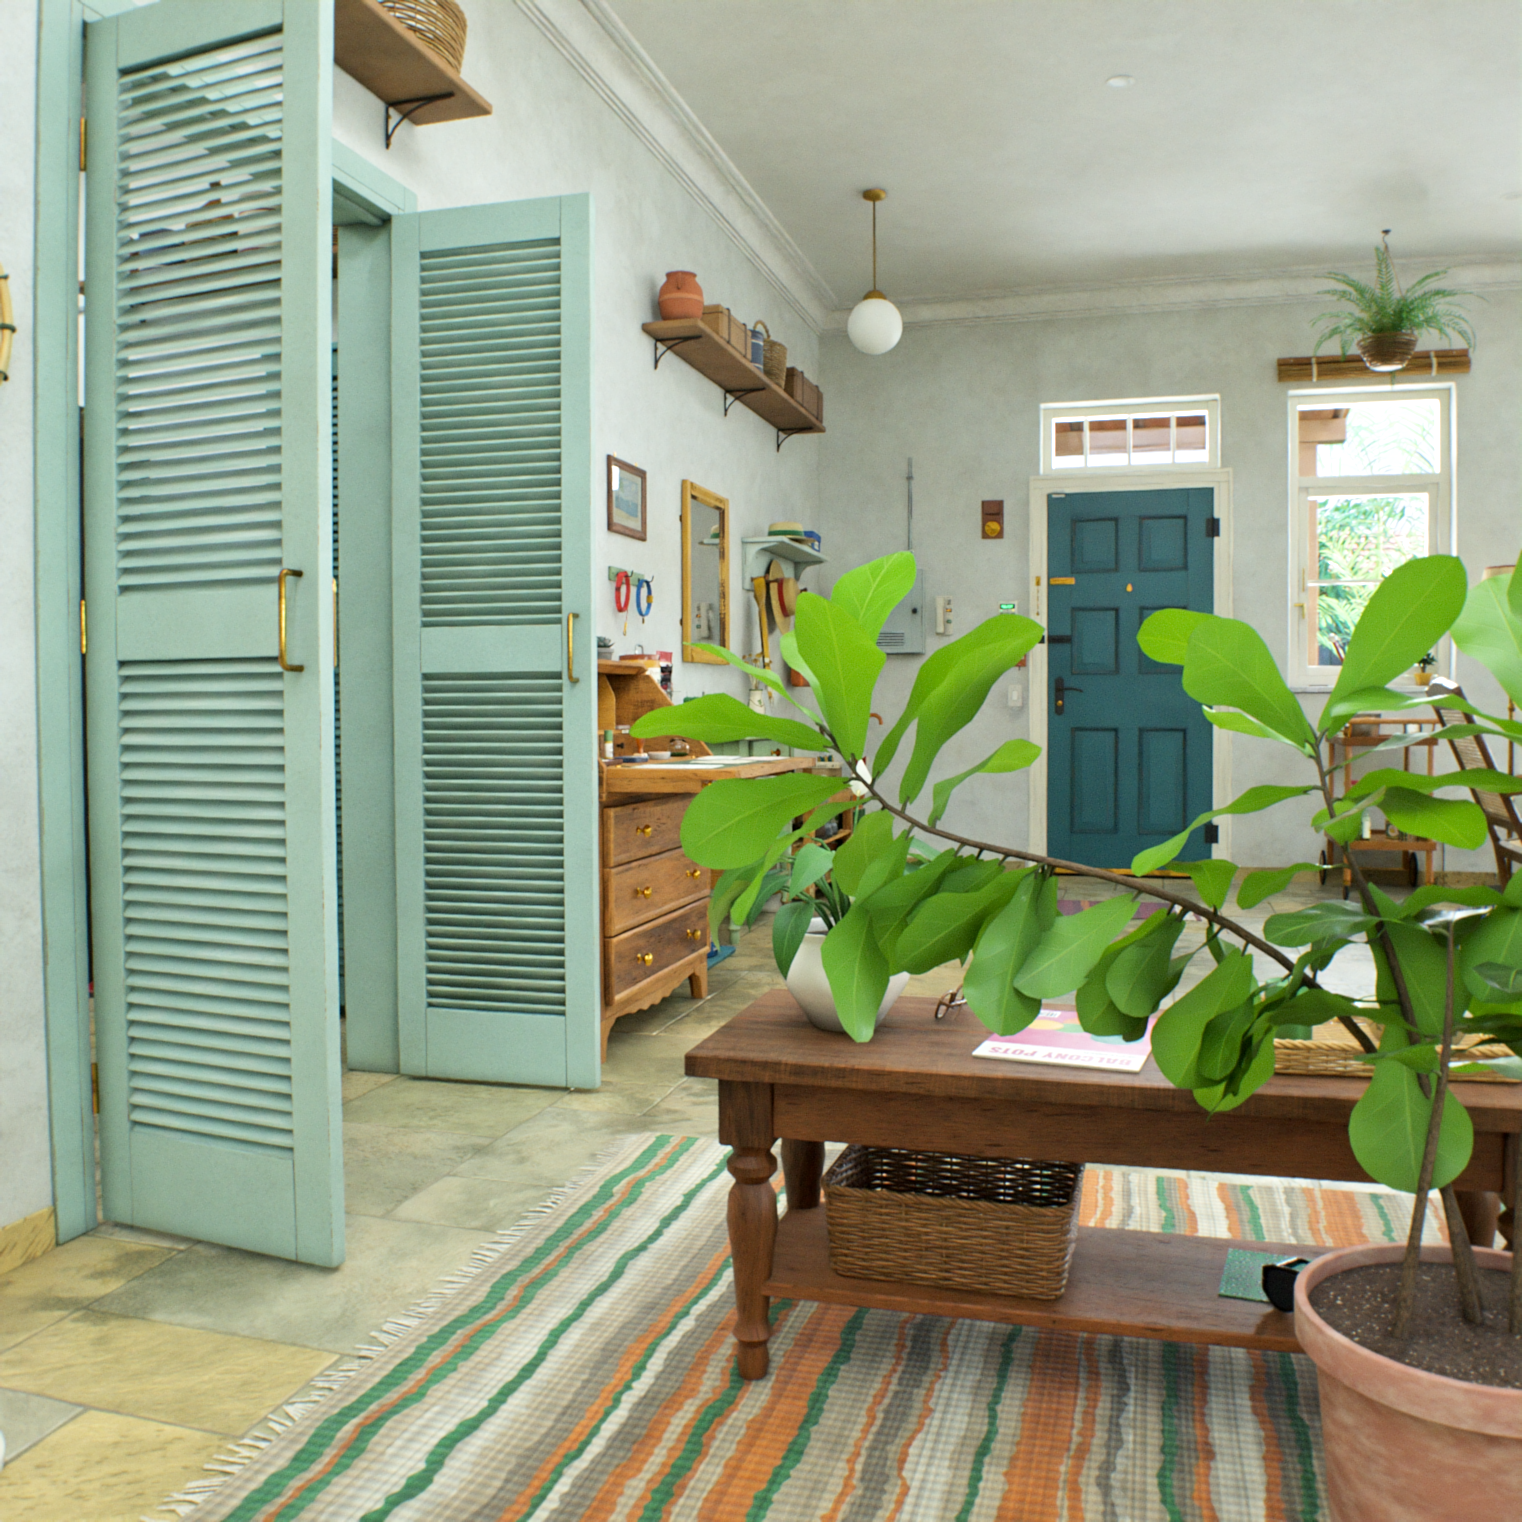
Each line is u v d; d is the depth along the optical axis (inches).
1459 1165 48.86
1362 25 165.74
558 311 122.64
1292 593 273.68
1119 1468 61.58
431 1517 57.80
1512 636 51.57
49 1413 66.28
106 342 88.48
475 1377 70.52
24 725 85.66
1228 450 271.40
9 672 84.43
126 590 89.32
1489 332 256.93
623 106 181.72
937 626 286.66
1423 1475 45.25
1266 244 248.52
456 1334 75.55
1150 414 280.99
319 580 82.29
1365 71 178.26
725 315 201.52
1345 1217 91.90
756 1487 60.42
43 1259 85.45
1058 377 280.33
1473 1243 69.88
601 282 177.25
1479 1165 59.83
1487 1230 69.66
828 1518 57.98
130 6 92.63
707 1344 74.51
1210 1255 72.71
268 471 84.40
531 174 156.61
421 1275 84.04
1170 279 267.88
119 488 88.92
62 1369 70.91
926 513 289.02
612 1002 134.87
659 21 166.65
